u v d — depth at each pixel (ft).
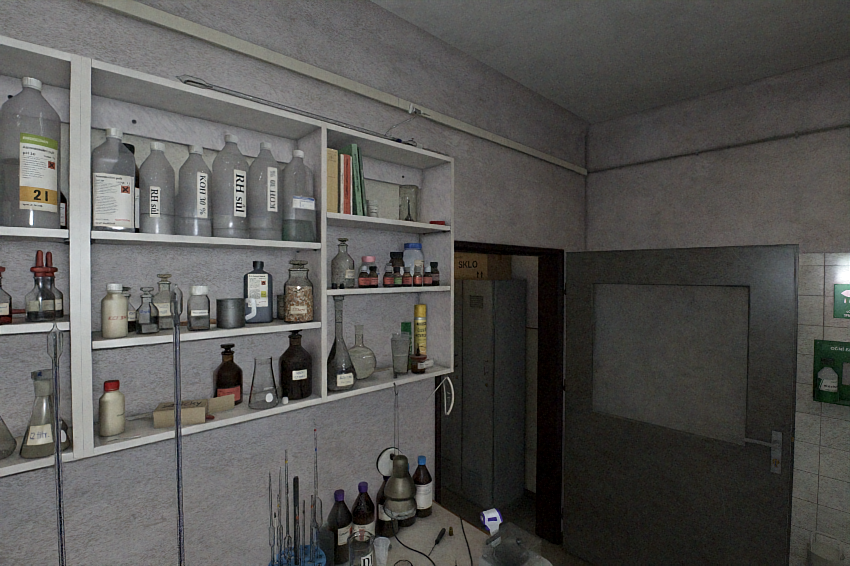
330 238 4.946
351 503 5.186
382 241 5.482
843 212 6.258
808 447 6.561
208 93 3.405
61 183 3.238
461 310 10.569
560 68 6.597
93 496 3.401
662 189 8.250
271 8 4.406
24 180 2.670
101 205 2.949
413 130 5.836
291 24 4.566
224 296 4.124
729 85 7.092
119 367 3.528
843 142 6.243
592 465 8.152
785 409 5.983
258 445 4.371
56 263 3.233
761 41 5.703
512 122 7.481
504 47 5.990
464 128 6.484
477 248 6.909
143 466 3.652
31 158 2.691
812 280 6.527
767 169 6.972
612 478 7.862
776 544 6.043
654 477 7.313
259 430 4.378
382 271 5.488
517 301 10.458
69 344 3.293
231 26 4.127
